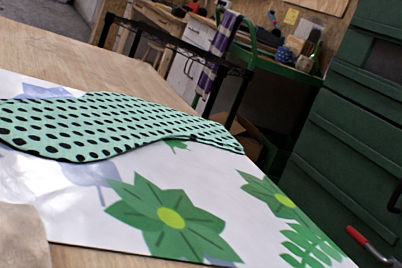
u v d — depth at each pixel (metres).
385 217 1.676
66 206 0.227
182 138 0.394
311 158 2.086
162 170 0.316
